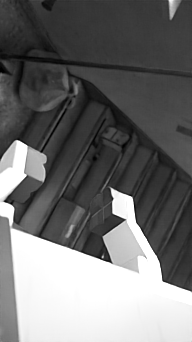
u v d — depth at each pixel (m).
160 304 0.125
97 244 2.698
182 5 1.141
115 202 0.157
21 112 2.137
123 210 0.157
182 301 0.134
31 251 0.100
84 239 2.665
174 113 1.963
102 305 0.107
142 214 2.937
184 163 2.732
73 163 2.377
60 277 0.102
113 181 2.686
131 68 1.425
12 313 0.082
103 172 2.584
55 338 0.091
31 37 1.928
